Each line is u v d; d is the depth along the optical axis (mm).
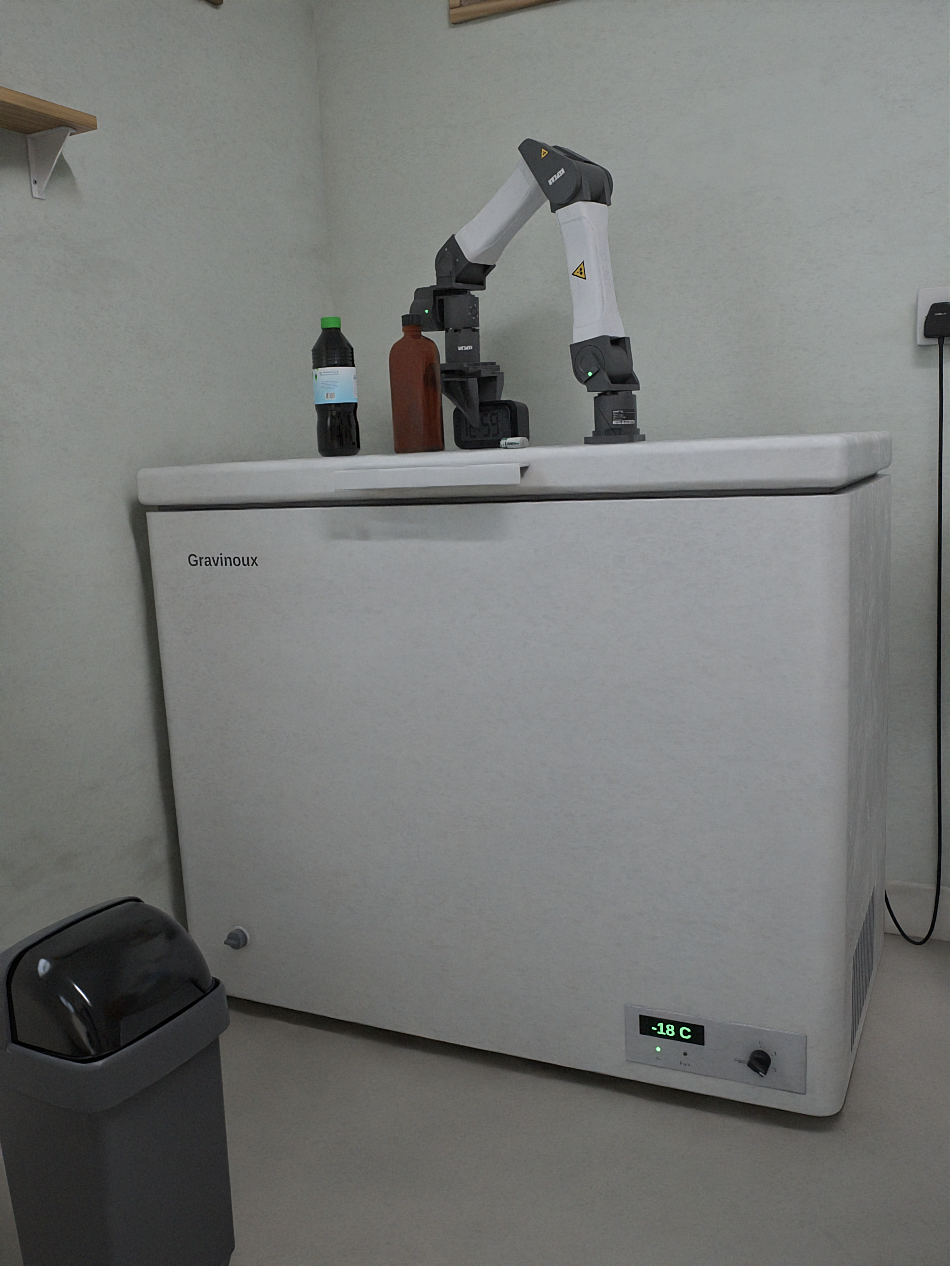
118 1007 1008
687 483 1270
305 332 2074
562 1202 1259
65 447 1553
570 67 1876
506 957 1490
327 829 1581
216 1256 1137
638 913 1394
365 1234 1222
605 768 1379
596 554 1336
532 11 1886
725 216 1811
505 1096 1474
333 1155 1366
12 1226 1256
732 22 1752
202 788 1669
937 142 1658
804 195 1753
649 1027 1412
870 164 1704
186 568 1609
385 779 1524
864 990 1523
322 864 1596
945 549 1756
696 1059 1393
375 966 1588
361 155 2072
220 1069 1131
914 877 1865
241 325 1901
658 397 1912
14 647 1483
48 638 1536
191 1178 1094
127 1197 1024
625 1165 1319
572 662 1374
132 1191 1028
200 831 1686
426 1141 1385
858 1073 1481
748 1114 1405
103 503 1623
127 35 1631
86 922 1077
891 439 1644
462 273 1755
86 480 1591
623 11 1822
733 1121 1393
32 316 1492
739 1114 1406
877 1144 1329
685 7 1779
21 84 1458
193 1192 1098
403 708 1491
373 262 2100
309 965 1640
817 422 1806
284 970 1663
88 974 1011
